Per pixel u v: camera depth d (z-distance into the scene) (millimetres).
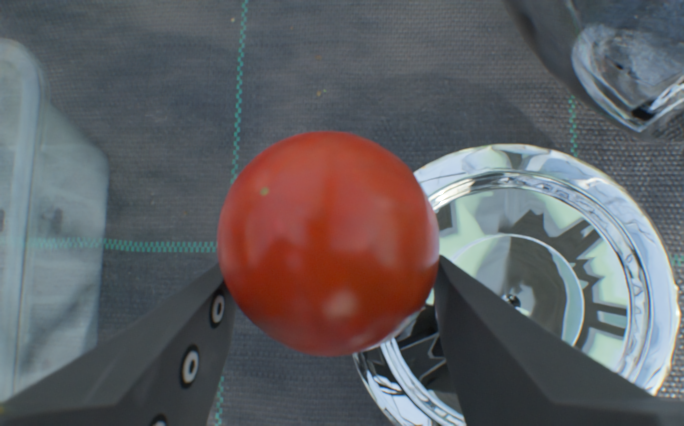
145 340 86
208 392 106
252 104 241
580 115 225
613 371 79
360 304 93
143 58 250
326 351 102
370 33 240
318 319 93
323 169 90
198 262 234
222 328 111
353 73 238
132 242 238
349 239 88
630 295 198
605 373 78
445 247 209
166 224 238
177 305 98
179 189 239
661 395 207
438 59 235
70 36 256
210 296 103
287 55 243
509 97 229
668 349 188
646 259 192
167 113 245
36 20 260
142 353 83
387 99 235
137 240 238
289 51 243
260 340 227
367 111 235
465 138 229
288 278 89
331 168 91
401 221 94
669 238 215
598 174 200
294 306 92
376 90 236
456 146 229
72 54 255
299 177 89
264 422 222
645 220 195
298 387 222
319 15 244
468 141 229
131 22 254
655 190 218
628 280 199
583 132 224
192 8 251
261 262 90
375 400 198
